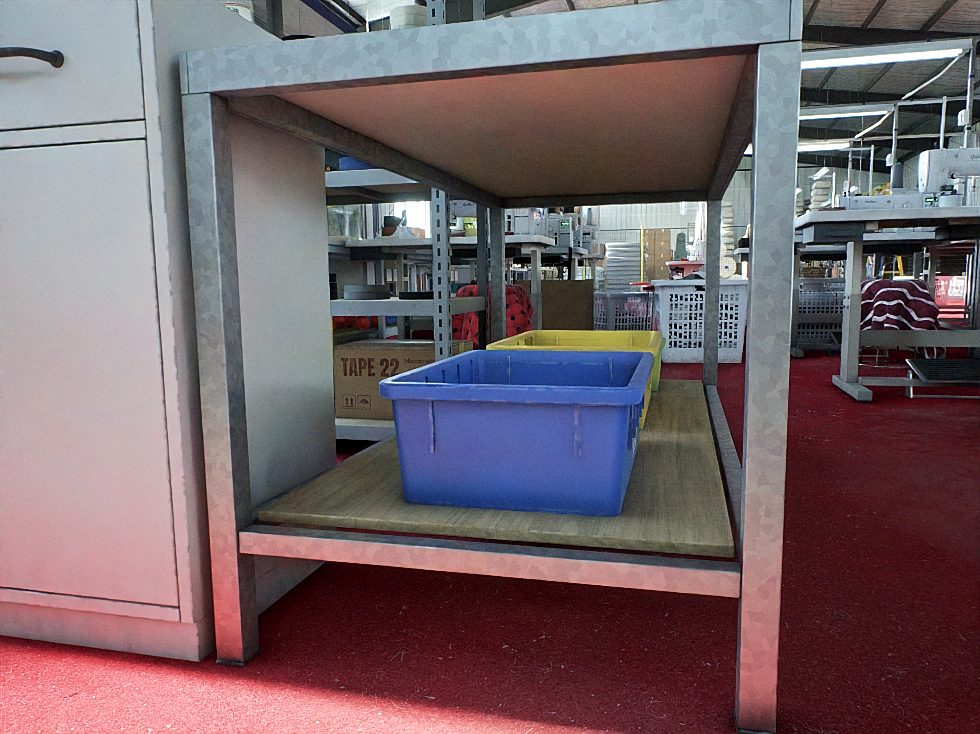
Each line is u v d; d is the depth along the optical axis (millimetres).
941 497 1644
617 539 853
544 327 4997
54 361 949
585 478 923
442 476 972
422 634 1034
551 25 757
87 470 958
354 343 2227
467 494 968
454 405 948
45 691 900
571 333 1910
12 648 1009
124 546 958
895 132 6175
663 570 804
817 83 21120
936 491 1691
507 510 958
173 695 888
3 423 983
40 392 961
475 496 966
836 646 986
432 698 875
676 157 1557
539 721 826
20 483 989
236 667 951
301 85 840
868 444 2175
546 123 1206
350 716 840
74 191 909
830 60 4703
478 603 1132
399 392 948
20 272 945
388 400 2121
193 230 891
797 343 5000
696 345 4353
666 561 816
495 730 811
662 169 1724
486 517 930
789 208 722
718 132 1298
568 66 779
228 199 904
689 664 944
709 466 1170
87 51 880
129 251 900
